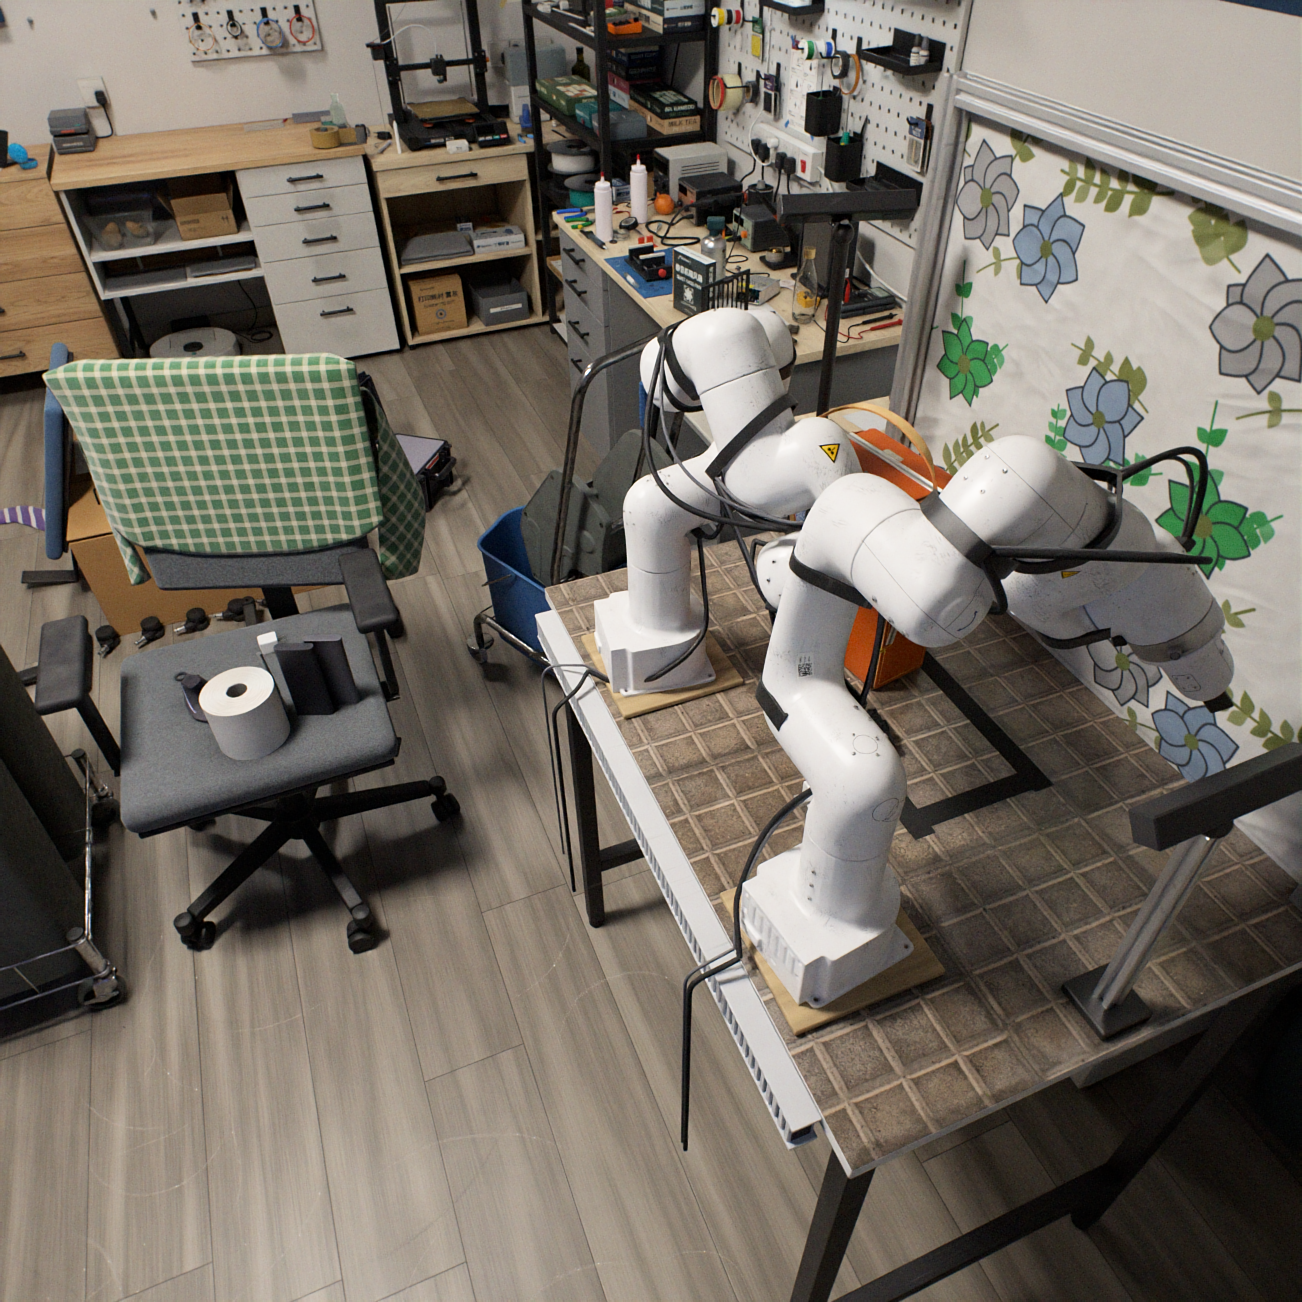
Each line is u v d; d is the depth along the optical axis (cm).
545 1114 173.4
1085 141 102.6
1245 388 95.6
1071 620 82.3
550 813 224.2
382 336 398.3
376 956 197.3
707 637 135.3
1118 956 89.6
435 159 363.8
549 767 234.7
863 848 84.8
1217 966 98.0
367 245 374.4
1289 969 98.4
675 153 303.3
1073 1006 94.9
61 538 263.6
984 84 114.3
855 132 245.4
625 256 277.7
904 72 210.0
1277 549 97.0
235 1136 171.3
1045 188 112.6
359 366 398.8
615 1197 163.1
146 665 193.1
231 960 197.0
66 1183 165.8
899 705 126.1
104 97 355.8
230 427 175.4
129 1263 156.7
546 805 226.0
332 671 178.6
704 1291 152.8
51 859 178.8
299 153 346.7
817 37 250.4
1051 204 112.4
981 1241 138.4
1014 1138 169.5
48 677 163.2
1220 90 157.1
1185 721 114.0
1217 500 102.0
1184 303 99.5
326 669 178.2
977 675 130.1
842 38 240.9
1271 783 73.4
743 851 109.2
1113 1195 148.5
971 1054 91.5
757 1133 170.6
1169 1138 169.2
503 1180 165.3
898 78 225.5
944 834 110.6
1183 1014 94.2
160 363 169.1
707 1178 165.2
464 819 223.2
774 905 94.2
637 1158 167.7
